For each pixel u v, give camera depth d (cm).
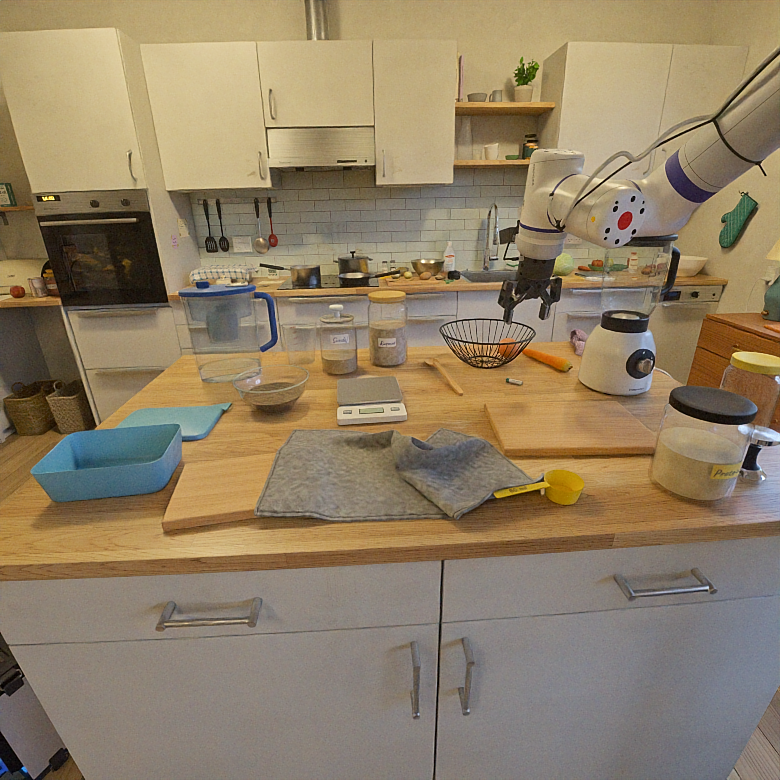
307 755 79.8
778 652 76.6
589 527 61.2
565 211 75.5
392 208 284.4
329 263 295.6
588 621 69.7
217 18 240.3
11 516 65.5
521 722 79.6
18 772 107.3
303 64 222.8
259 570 58.9
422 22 246.8
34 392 294.4
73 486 67.0
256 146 236.2
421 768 83.8
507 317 98.5
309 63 222.8
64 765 109.1
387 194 280.9
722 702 81.6
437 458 73.8
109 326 246.8
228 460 76.3
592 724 81.4
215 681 70.2
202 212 278.4
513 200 286.7
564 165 77.8
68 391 289.5
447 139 240.4
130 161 215.4
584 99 236.3
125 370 255.5
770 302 201.3
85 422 280.7
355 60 223.5
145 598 62.3
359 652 69.3
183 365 129.3
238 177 241.7
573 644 71.7
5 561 56.8
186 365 129.3
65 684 68.7
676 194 71.4
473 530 61.3
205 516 62.6
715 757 89.6
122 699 70.8
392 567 62.6
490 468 74.9
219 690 71.2
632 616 70.0
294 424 92.5
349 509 65.5
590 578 65.9
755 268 236.1
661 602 69.1
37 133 207.9
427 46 222.9
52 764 106.3
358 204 282.2
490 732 80.3
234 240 283.9
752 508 63.9
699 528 60.7
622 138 245.0
